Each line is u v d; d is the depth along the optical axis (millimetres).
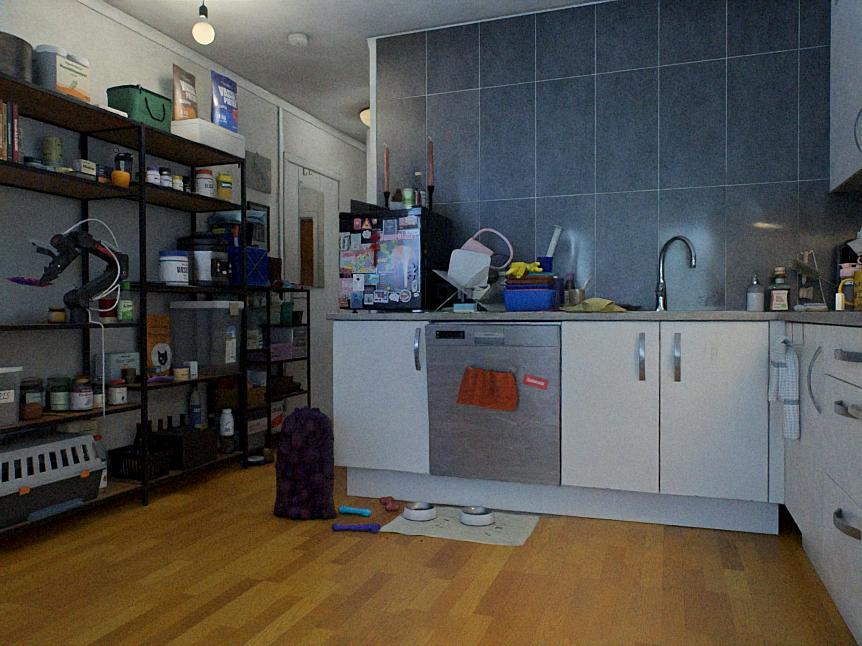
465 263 3186
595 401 2811
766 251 3113
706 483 2666
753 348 2600
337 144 5741
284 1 3351
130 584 2219
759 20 3108
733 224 3159
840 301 2159
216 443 3635
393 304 3180
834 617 1964
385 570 2334
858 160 2554
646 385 2739
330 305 5633
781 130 3084
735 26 3144
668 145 3254
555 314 2840
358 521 2883
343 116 5313
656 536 2678
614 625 1918
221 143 3619
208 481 3579
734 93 3149
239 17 3531
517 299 2999
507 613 1997
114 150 3436
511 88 3518
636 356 2751
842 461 1709
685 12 3218
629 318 2736
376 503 3155
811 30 3036
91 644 1817
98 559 2446
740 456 2622
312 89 4670
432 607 2039
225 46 3914
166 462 3288
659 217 3273
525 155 3498
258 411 4386
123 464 3497
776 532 2685
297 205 5130
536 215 3483
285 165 4939
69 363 3181
